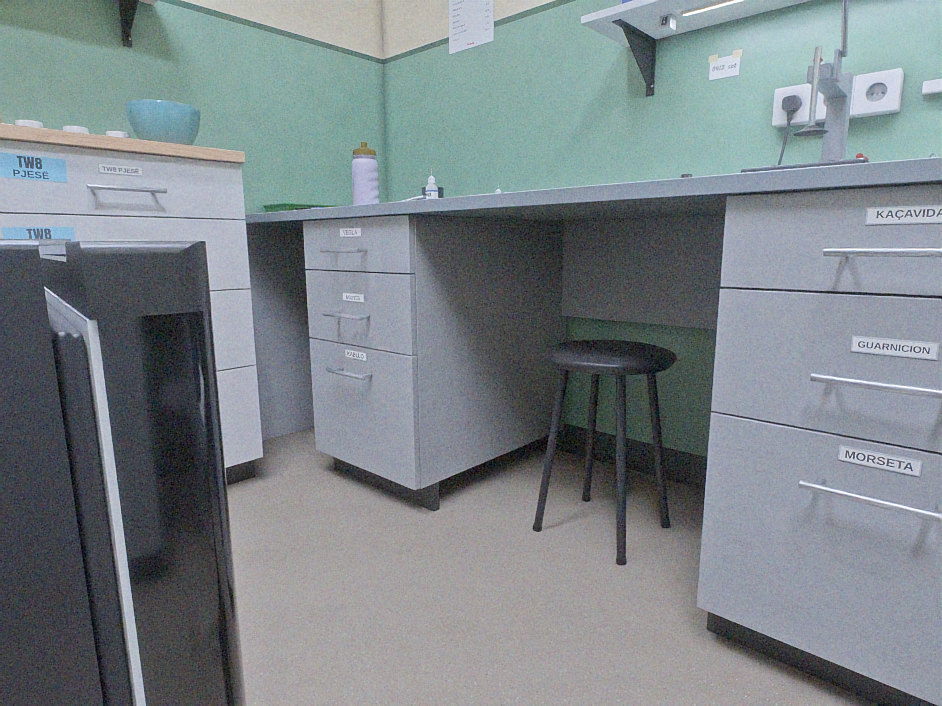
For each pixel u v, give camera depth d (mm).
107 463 185
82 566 184
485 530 1432
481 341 1594
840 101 992
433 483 1518
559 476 1764
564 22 1756
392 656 993
